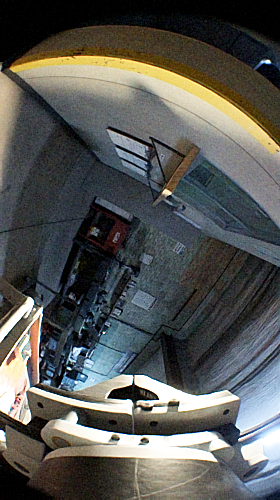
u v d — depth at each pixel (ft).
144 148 2.471
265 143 0.899
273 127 0.733
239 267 13.194
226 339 10.234
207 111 0.948
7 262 3.542
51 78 0.663
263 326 7.878
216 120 1.016
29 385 1.497
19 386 1.046
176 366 11.239
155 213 6.912
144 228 11.537
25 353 0.898
